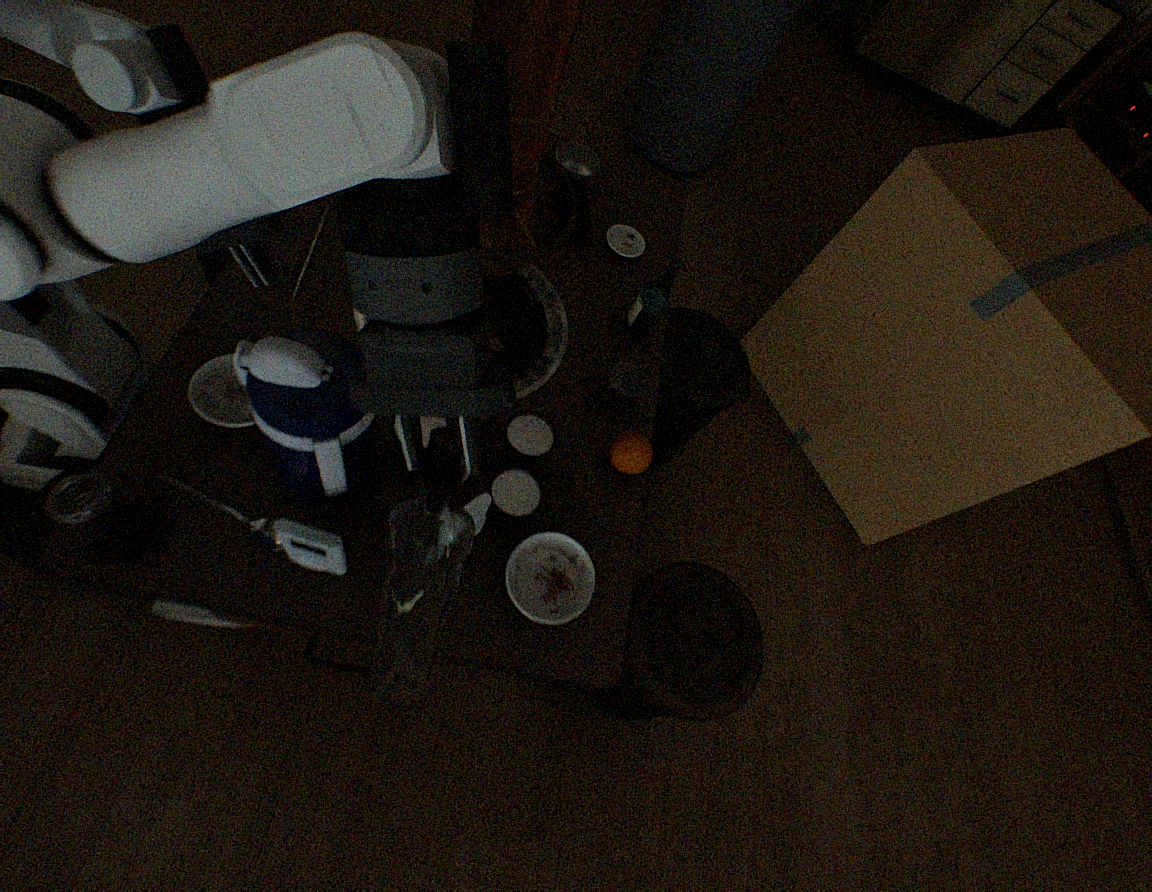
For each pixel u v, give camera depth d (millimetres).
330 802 1294
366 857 1274
